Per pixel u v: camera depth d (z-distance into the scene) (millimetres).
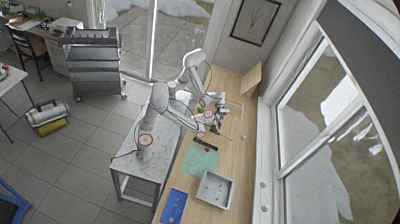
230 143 1808
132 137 1717
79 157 2285
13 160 2052
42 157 2172
